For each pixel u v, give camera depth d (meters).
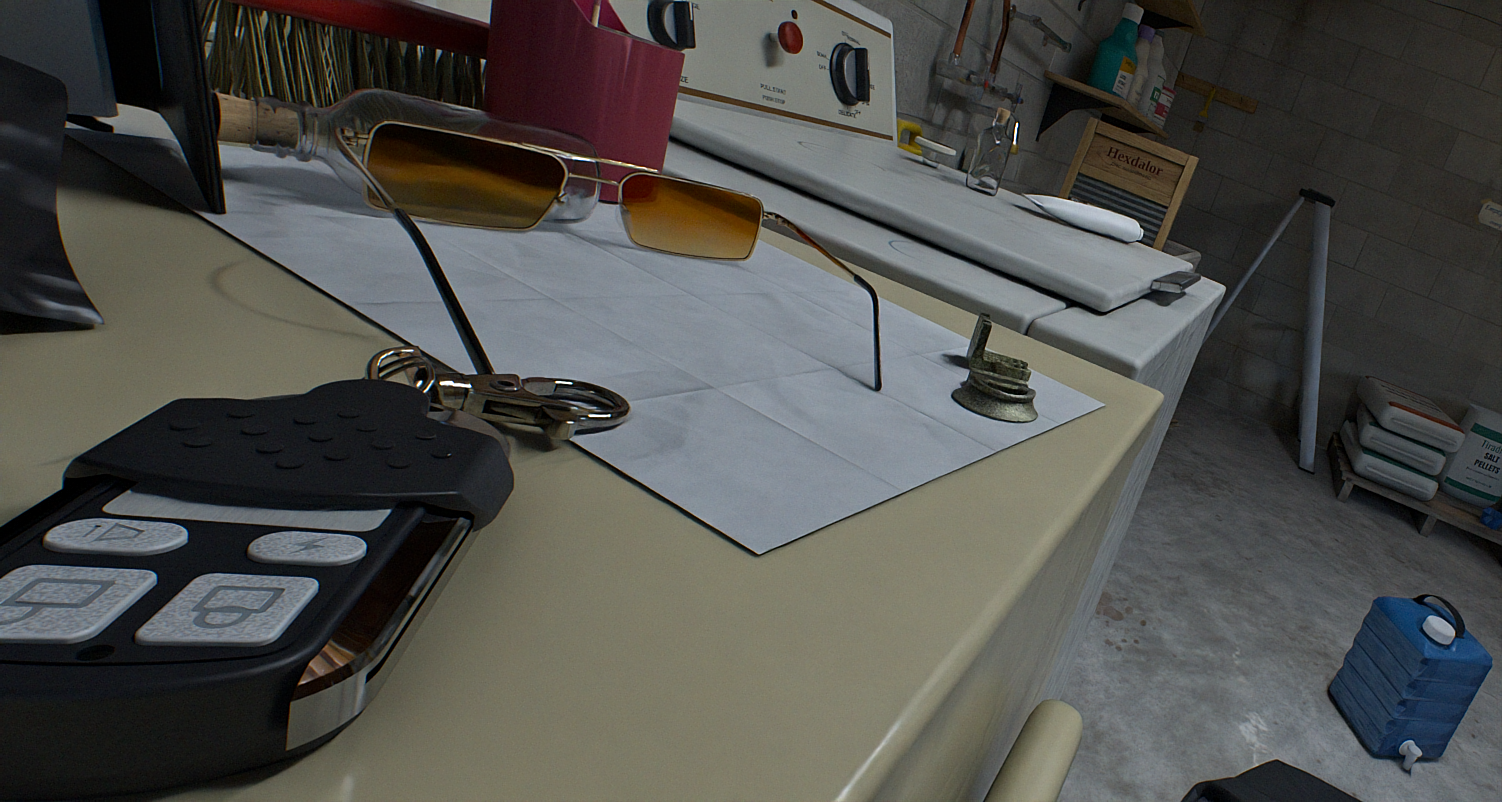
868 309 0.373
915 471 0.234
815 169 0.609
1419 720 1.714
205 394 0.156
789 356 0.283
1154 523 2.478
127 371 0.154
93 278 0.178
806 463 0.215
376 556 0.113
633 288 0.289
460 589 0.134
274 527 0.111
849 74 1.016
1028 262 0.576
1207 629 1.986
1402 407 3.348
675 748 0.121
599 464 0.182
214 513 0.110
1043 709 0.358
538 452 0.178
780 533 0.180
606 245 0.323
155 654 0.089
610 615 0.141
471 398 0.172
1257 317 4.089
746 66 0.849
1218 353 4.162
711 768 0.120
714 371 0.248
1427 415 3.362
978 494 0.237
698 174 0.529
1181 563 2.282
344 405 0.137
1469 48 3.668
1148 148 2.162
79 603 0.091
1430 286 3.904
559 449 0.182
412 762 0.105
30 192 0.164
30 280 0.156
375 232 0.254
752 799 0.117
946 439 0.264
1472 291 3.874
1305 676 1.944
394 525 0.121
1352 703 1.805
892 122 1.165
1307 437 3.618
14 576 0.091
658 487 0.180
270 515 0.113
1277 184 3.940
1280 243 3.993
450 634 0.125
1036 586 0.224
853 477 0.217
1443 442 3.346
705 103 0.796
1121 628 1.847
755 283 0.348
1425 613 1.774
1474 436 3.651
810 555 0.179
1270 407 4.168
